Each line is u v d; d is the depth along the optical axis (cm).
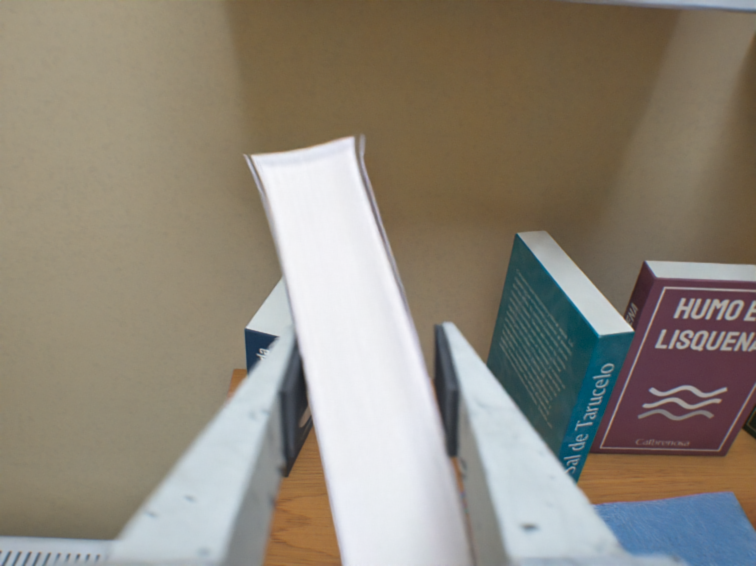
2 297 66.3
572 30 50.7
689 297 52.3
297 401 13.0
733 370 57.1
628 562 7.0
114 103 54.4
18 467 82.0
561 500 8.5
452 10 49.9
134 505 86.3
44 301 66.6
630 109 54.4
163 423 77.1
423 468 12.5
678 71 52.5
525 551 7.5
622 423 60.8
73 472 82.5
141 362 71.4
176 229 61.5
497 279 64.6
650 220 60.6
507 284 58.0
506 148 56.5
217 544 7.7
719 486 60.9
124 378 72.8
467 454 10.9
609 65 52.3
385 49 51.7
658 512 56.9
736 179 58.1
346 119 55.1
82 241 62.4
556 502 8.4
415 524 12.0
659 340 54.9
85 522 88.6
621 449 63.0
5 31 51.1
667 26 50.5
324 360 13.3
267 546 53.1
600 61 52.1
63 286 65.5
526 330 55.1
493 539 8.5
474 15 50.1
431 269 63.9
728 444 62.9
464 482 11.4
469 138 56.0
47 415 76.4
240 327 68.4
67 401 75.0
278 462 11.8
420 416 12.9
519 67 52.4
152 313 67.4
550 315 50.9
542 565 6.9
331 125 55.4
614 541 7.7
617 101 54.0
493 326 68.1
